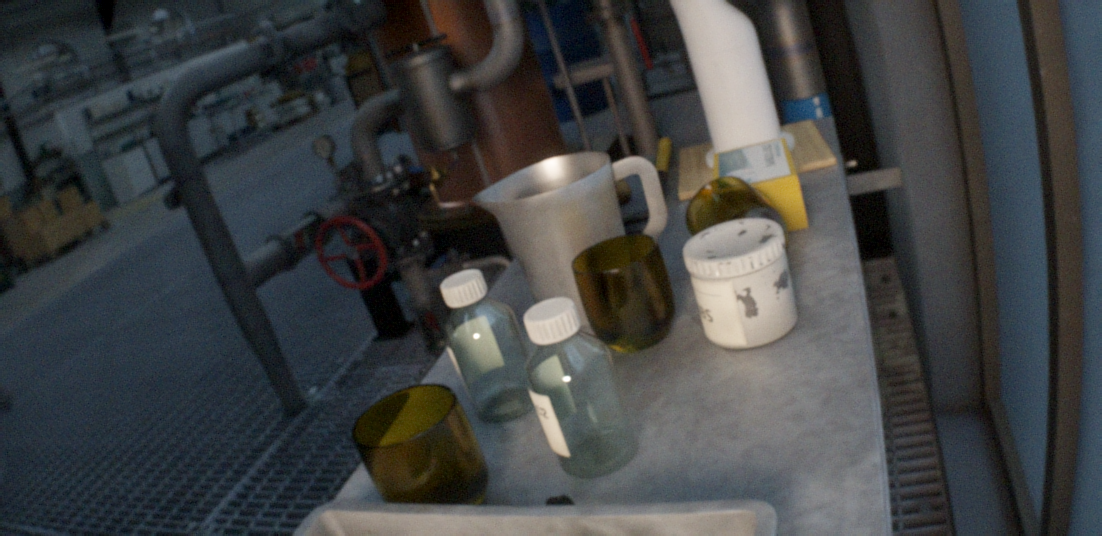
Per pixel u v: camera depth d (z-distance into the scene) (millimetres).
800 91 1507
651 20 7765
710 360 621
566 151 2977
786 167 805
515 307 848
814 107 1515
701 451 515
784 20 1456
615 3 2629
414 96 1994
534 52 2853
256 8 21586
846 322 602
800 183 920
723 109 999
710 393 577
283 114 14584
